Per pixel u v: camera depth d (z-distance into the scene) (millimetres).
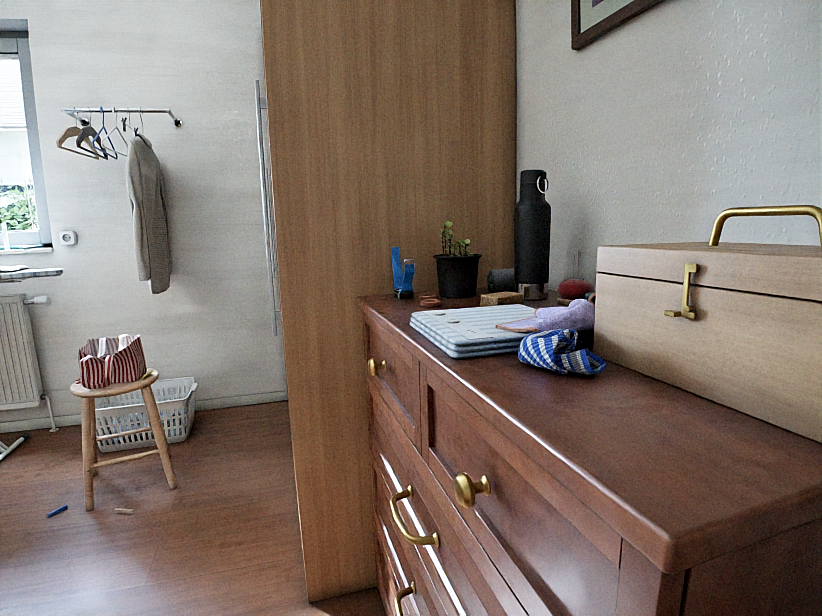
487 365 505
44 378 2332
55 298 2291
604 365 453
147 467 1952
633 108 786
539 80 1051
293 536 1491
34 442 2193
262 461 1997
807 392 304
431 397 626
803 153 527
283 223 1038
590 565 310
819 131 507
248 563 1365
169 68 2278
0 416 2294
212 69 2338
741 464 279
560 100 983
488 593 483
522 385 438
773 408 328
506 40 1121
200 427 2362
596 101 874
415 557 759
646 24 737
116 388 1651
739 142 606
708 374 382
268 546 1443
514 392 421
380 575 1146
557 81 987
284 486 1795
